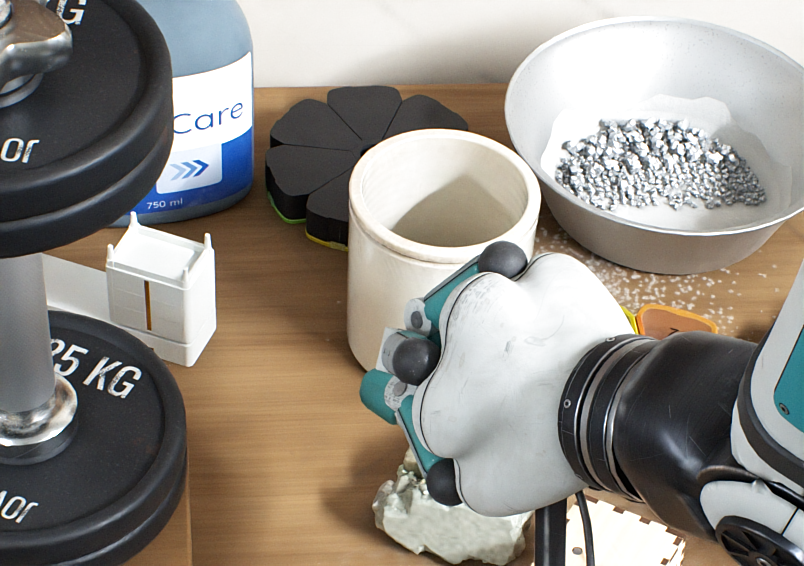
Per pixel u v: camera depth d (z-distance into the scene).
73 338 0.873
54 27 0.687
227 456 0.988
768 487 0.667
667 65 1.169
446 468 0.802
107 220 0.697
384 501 0.943
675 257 1.075
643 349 0.746
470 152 1.015
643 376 0.720
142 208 1.079
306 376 1.028
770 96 1.152
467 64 1.247
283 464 0.987
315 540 0.957
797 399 0.600
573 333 0.767
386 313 0.989
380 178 1.010
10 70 0.683
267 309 1.058
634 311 1.079
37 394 0.809
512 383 0.759
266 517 0.964
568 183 1.137
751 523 0.676
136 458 0.830
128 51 0.720
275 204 1.106
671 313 1.054
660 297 1.088
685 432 0.702
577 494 0.794
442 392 0.769
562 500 0.807
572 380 0.752
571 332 0.768
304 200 1.093
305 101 1.143
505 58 1.248
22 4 0.693
